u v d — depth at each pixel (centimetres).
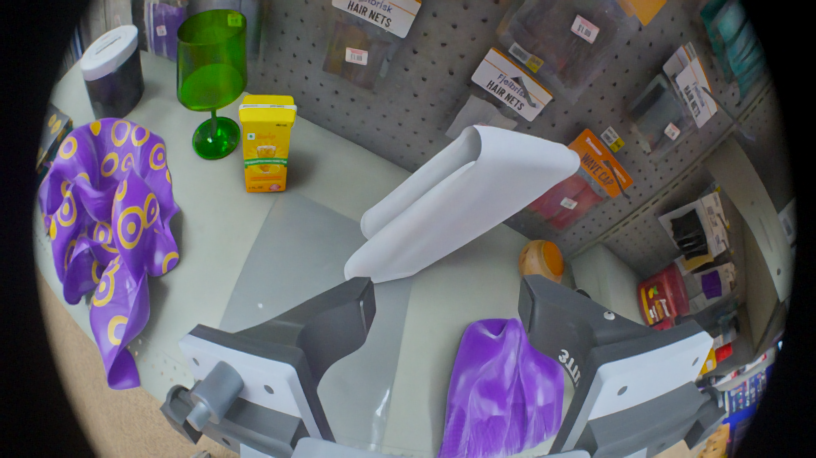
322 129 39.8
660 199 35.9
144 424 45.4
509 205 20.7
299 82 35.0
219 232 26.1
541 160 15.8
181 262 22.3
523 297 11.2
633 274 51.2
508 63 26.2
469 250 42.1
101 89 16.3
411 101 35.2
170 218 23.3
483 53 28.5
